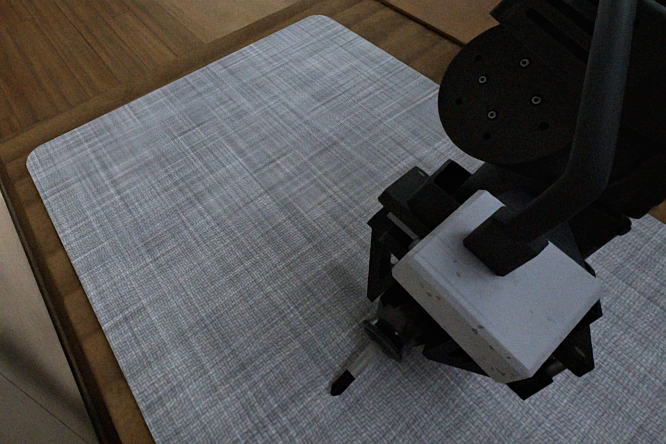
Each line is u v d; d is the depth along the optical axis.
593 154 0.088
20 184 0.392
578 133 0.092
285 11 0.544
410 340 0.258
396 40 0.489
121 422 0.264
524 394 0.204
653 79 0.132
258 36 0.514
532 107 0.161
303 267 0.318
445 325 0.124
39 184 0.388
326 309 0.297
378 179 0.365
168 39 1.645
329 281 0.310
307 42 0.495
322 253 0.324
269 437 0.252
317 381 0.269
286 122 0.415
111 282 0.322
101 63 1.577
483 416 0.251
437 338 0.254
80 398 0.791
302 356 0.279
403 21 0.512
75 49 1.646
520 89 0.167
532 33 0.160
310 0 0.557
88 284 0.322
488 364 0.116
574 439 0.241
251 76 0.464
